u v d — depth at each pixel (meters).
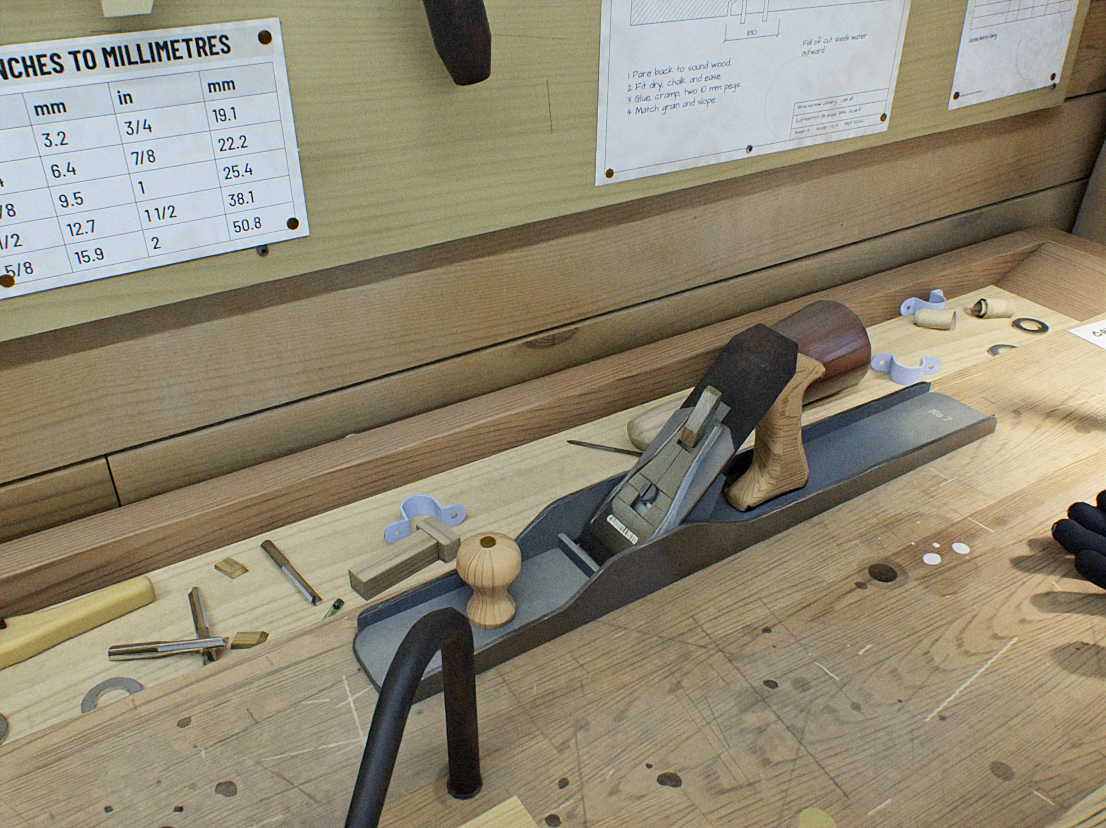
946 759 0.530
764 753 0.534
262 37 0.629
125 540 0.698
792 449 0.702
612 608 0.628
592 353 0.941
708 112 0.857
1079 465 0.768
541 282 0.869
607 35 0.768
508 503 0.791
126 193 0.629
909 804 0.506
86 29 0.578
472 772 0.506
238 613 0.684
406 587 0.650
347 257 0.735
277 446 0.800
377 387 0.827
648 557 0.625
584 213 0.860
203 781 0.520
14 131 0.580
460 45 0.635
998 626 0.617
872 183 1.048
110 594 0.673
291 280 0.741
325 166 0.694
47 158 0.596
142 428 0.731
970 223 1.176
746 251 0.991
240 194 0.669
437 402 0.868
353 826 0.378
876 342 1.029
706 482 0.636
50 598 0.687
